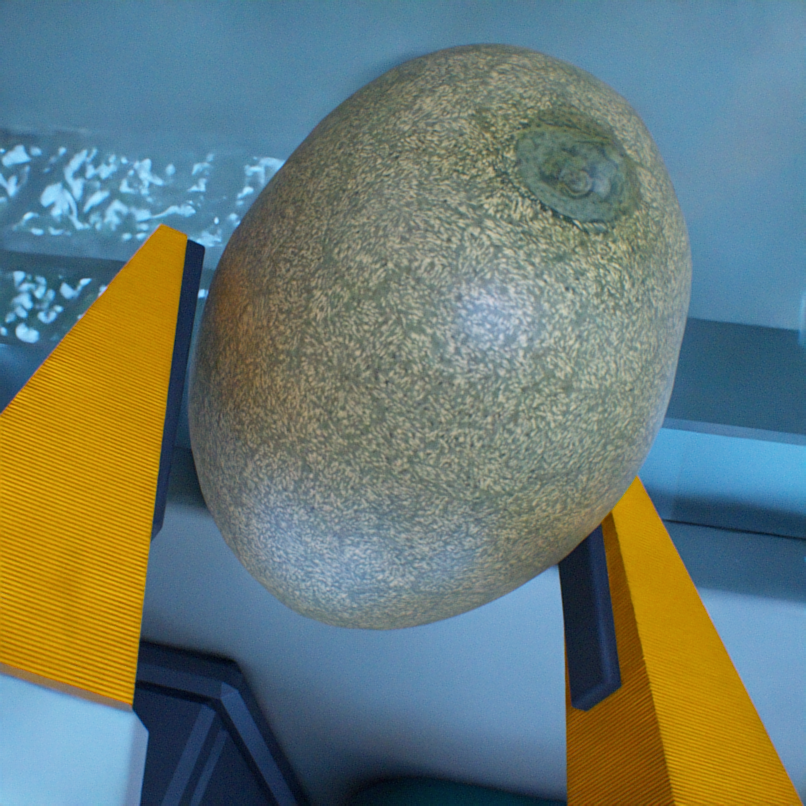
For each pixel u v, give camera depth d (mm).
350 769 259
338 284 90
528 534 96
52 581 81
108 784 71
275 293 95
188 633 233
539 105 97
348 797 272
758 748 106
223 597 217
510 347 87
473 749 233
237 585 212
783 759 201
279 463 95
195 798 228
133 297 105
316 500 95
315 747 256
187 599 222
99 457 91
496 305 87
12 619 77
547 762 228
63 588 81
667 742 101
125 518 88
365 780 261
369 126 97
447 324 87
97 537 85
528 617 191
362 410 89
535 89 97
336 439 91
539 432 89
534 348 87
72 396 93
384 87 102
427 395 87
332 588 102
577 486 94
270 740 250
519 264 88
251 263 101
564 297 88
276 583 106
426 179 92
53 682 74
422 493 91
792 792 104
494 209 90
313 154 100
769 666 181
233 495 102
